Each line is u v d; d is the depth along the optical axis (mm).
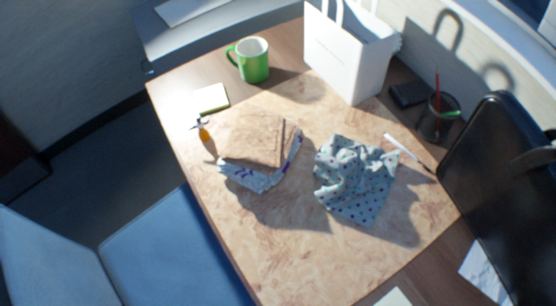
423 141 674
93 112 1594
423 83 757
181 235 858
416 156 653
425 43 709
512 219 413
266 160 585
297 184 632
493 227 467
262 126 635
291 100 751
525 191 371
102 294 658
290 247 563
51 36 1106
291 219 592
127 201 1432
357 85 670
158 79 822
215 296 769
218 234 582
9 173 1286
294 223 588
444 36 638
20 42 1001
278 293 517
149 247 835
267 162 583
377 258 540
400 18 741
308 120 716
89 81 1435
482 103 420
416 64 781
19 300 354
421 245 546
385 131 692
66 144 1604
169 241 848
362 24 684
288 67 816
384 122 706
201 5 1073
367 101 741
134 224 887
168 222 878
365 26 679
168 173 1511
